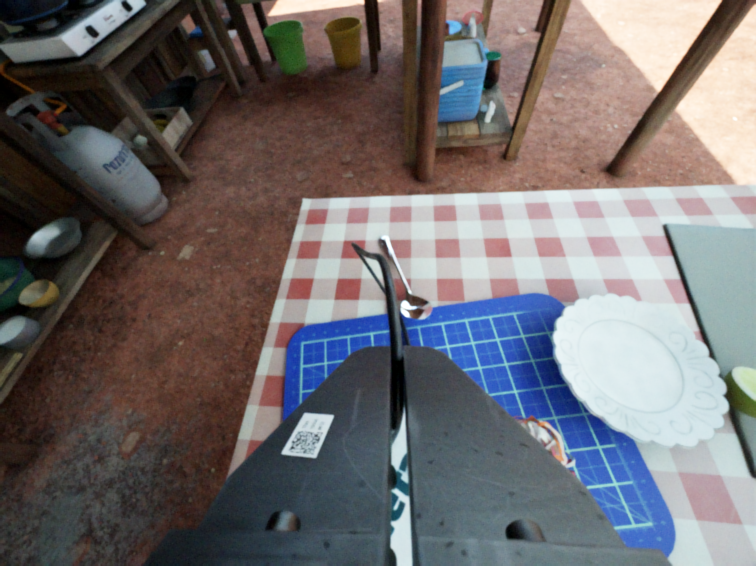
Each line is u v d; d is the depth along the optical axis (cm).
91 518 89.2
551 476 5.8
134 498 90.7
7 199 126.9
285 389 28.8
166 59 229.6
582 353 25.9
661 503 21.6
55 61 121.3
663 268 31.6
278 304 34.4
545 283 32.1
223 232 147.0
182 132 174.7
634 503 21.7
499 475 5.9
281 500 5.6
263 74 222.9
